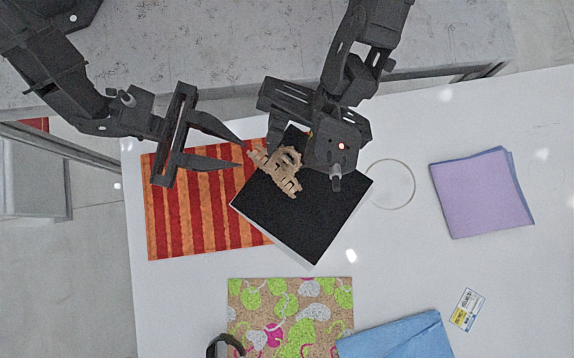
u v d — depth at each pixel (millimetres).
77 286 1411
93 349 1371
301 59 545
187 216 542
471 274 524
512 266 525
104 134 382
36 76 338
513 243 531
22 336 1384
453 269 526
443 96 571
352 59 297
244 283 526
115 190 1472
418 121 565
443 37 546
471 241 532
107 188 1474
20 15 312
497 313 515
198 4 563
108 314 1391
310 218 536
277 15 558
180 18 560
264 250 536
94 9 557
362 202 544
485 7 553
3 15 297
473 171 531
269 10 559
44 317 1394
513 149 554
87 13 554
